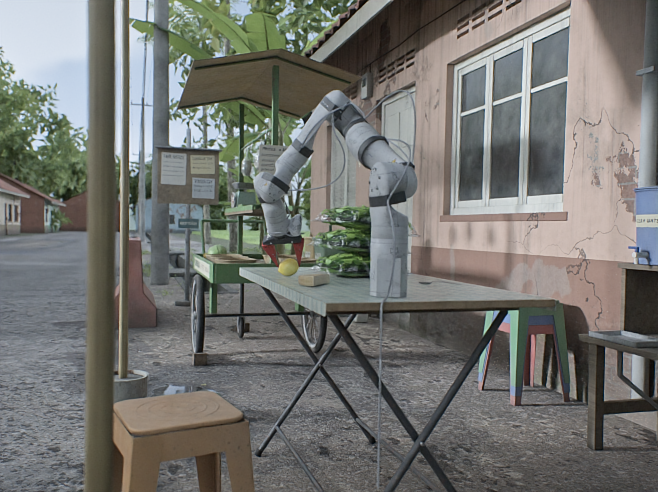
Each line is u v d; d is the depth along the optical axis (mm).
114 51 880
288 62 3791
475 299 1513
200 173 6884
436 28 4920
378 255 1518
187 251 6893
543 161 3754
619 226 3052
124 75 2798
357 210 2128
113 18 876
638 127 2947
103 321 879
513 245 3891
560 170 3605
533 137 3850
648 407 2643
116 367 3859
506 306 1519
